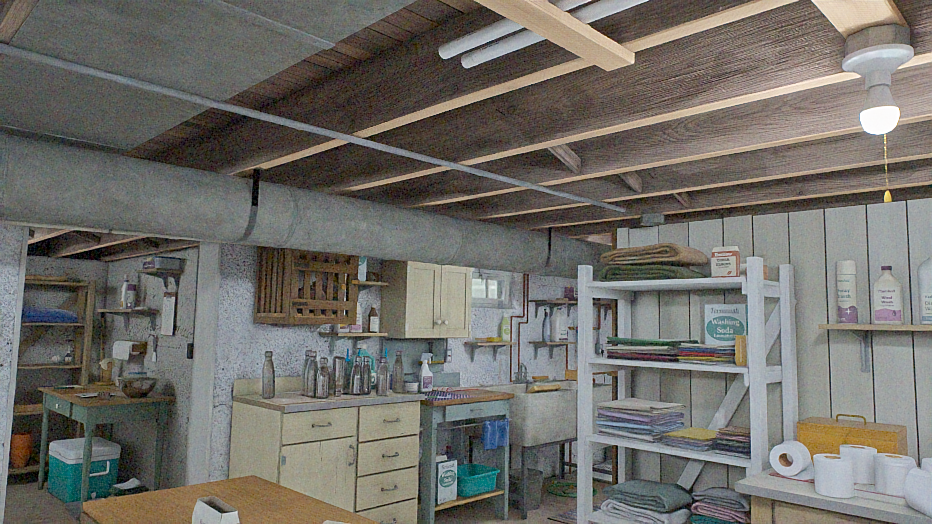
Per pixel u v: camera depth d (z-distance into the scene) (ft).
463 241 9.400
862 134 6.428
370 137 7.822
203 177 6.803
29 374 17.861
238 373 12.124
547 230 12.525
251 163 7.090
